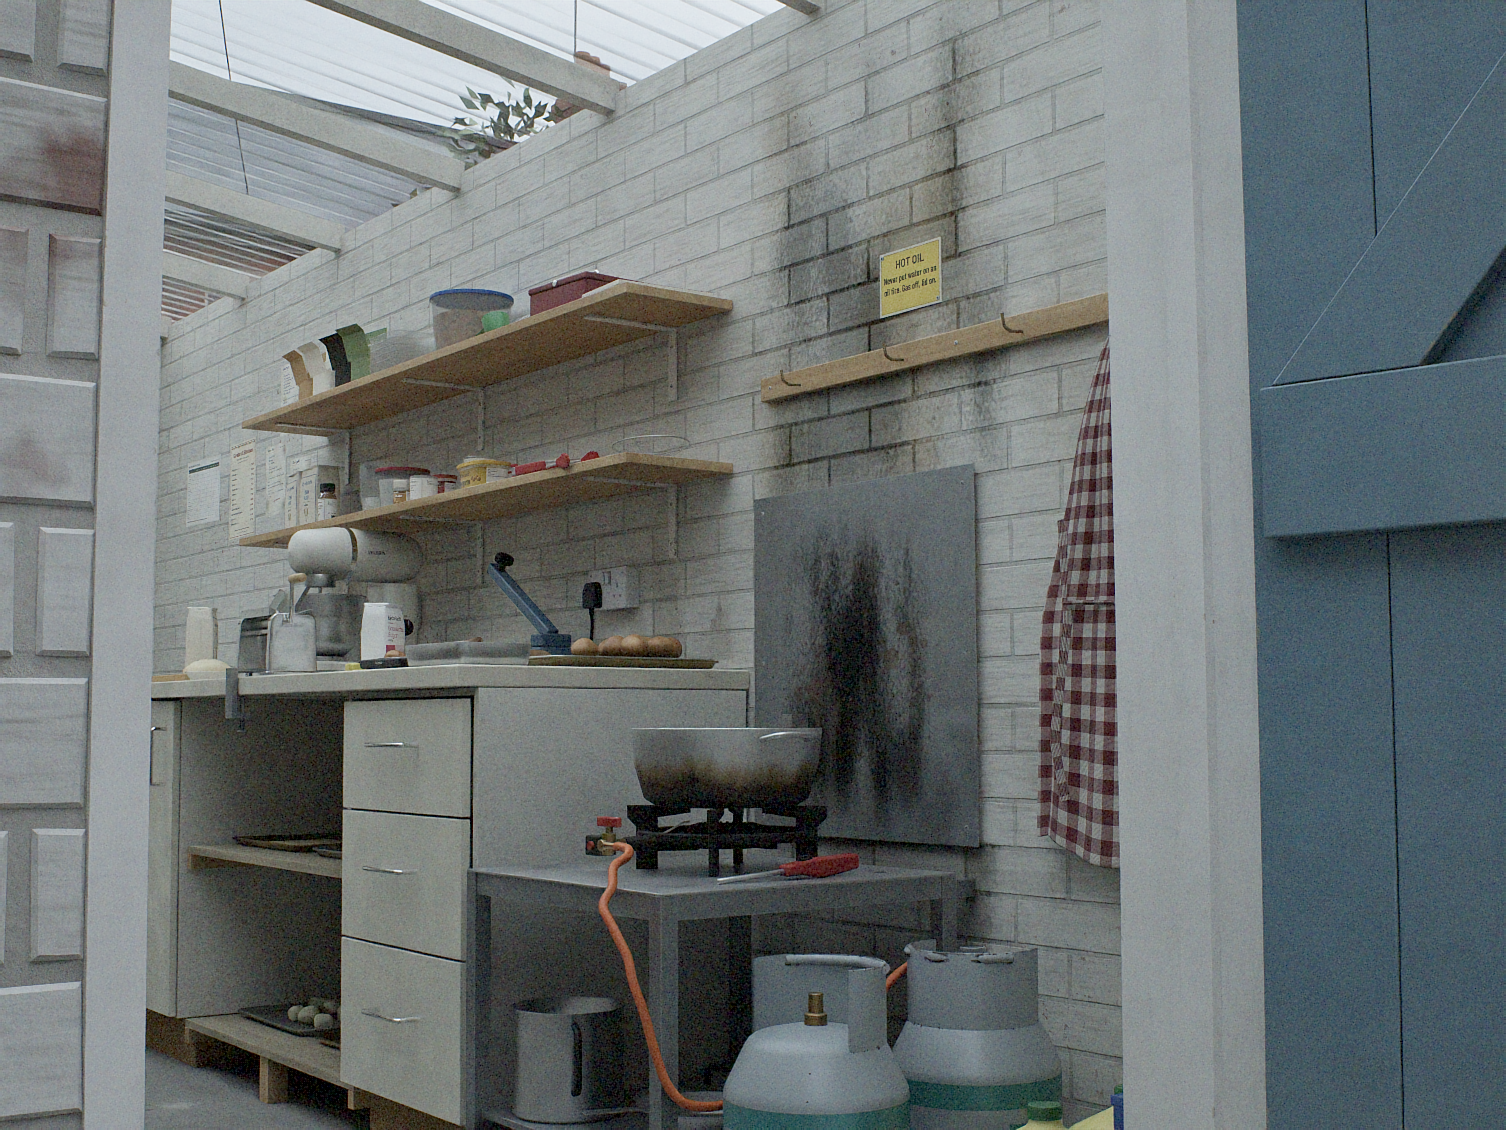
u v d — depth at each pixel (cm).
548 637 369.5
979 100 297.4
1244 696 146.3
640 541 372.1
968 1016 255.2
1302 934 137.9
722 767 281.1
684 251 364.4
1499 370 128.0
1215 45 151.7
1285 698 140.1
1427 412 131.5
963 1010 255.4
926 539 300.8
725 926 332.4
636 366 376.5
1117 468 158.4
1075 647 266.3
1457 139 131.0
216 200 478.8
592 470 342.6
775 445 337.2
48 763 87.8
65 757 88.3
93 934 88.3
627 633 374.3
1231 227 149.5
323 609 411.7
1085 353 276.1
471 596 429.1
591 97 384.7
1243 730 146.2
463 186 442.9
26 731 87.2
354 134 427.5
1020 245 288.3
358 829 335.4
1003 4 293.9
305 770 436.6
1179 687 150.2
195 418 585.9
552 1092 282.9
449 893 305.7
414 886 316.2
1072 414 277.6
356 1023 332.5
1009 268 290.1
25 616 87.9
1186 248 151.8
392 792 324.8
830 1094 234.1
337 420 473.7
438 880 309.1
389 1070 320.8
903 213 311.4
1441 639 131.9
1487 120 129.6
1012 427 287.9
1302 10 142.3
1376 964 133.7
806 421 330.1
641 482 356.8
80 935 88.2
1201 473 149.5
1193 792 148.5
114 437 90.7
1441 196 131.6
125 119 92.1
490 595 421.7
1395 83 136.7
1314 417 137.6
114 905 89.1
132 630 90.6
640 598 371.0
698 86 363.3
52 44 90.5
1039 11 287.2
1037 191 285.8
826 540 321.8
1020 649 284.1
